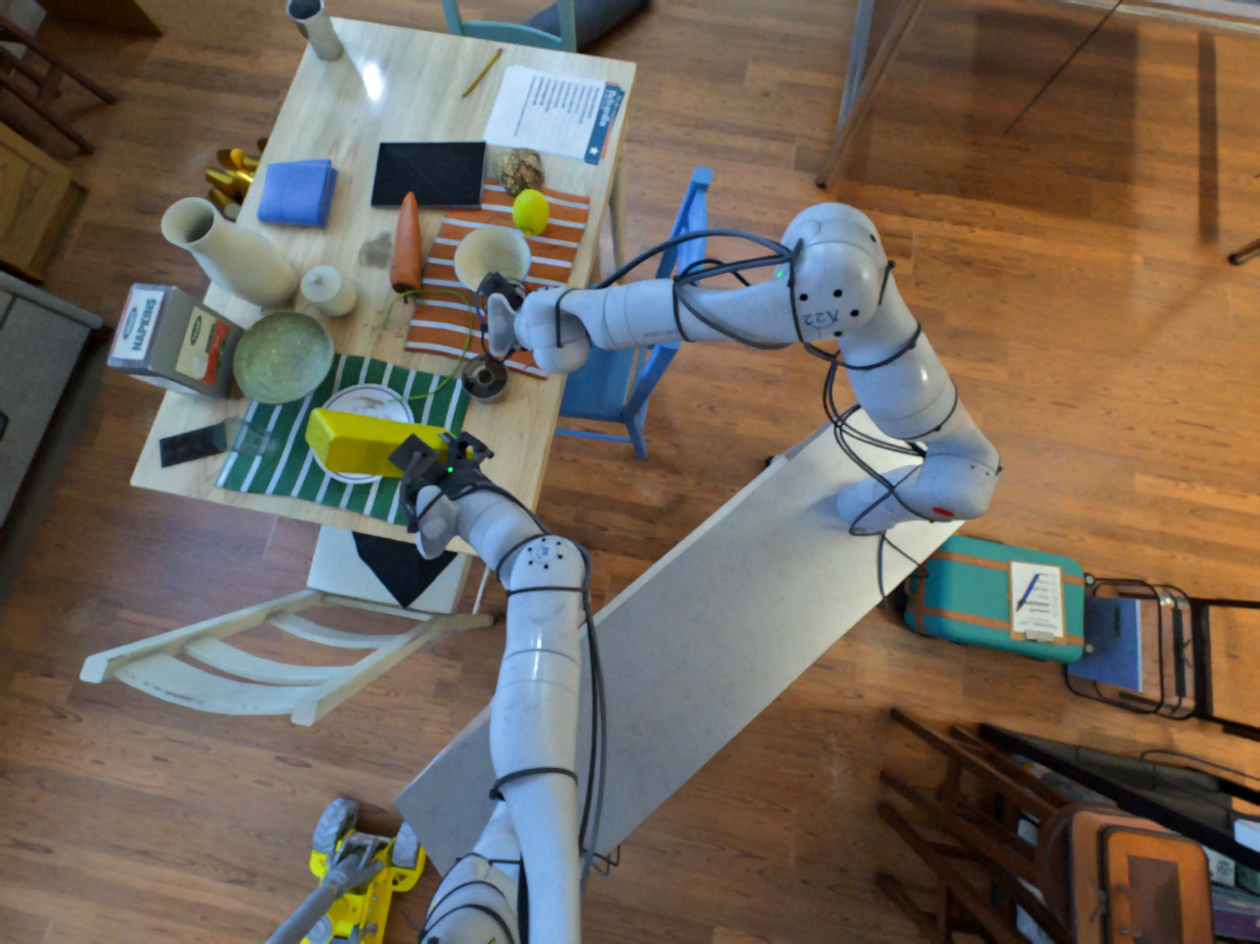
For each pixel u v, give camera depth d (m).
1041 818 1.004
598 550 1.655
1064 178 1.934
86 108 2.040
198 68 2.077
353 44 1.147
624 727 0.879
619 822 0.849
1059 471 1.697
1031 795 1.050
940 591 1.431
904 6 1.305
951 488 0.636
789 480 0.968
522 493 0.929
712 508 1.680
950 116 1.997
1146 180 1.929
